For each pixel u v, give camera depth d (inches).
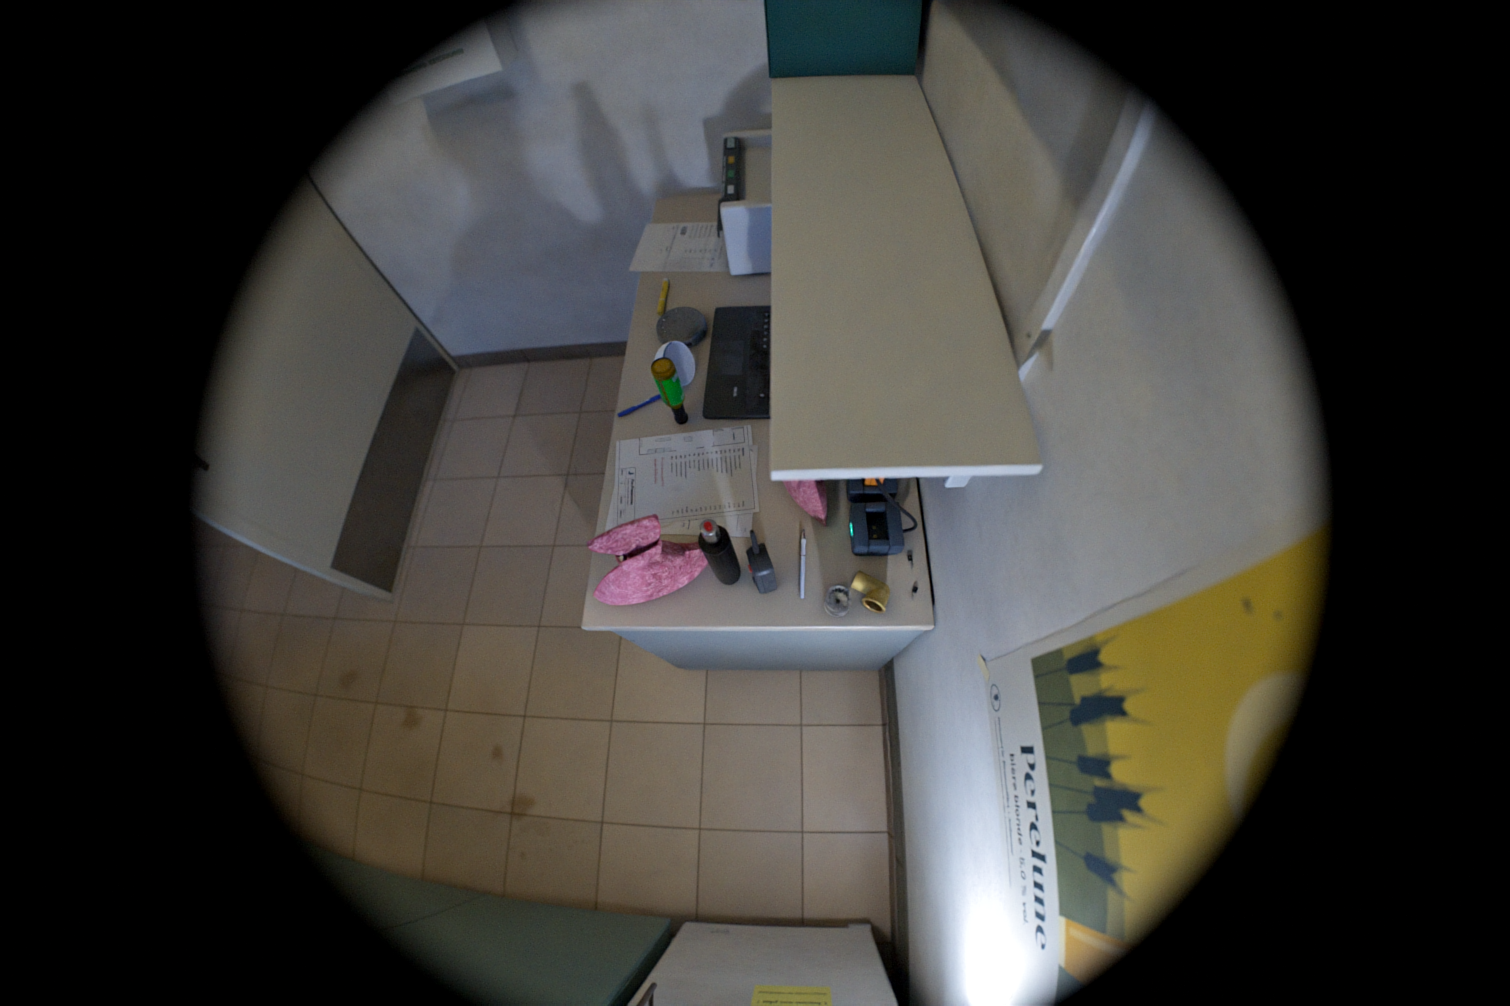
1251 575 9.23
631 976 35.40
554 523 72.74
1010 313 21.51
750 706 60.22
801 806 55.18
